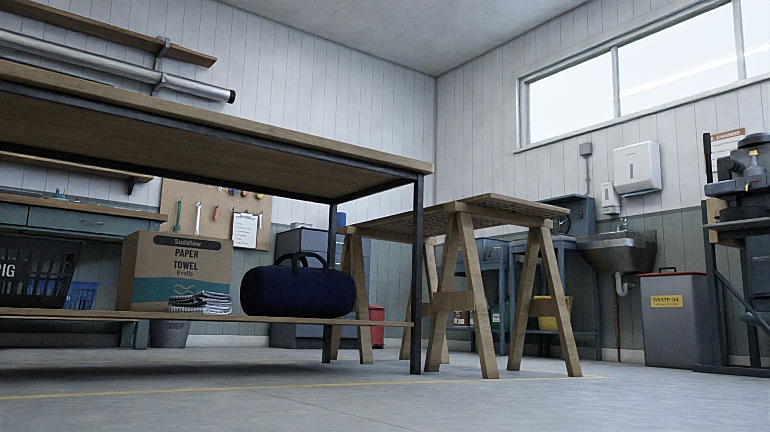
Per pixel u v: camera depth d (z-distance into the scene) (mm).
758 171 3286
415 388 1773
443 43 5778
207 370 2247
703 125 4066
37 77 1690
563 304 2650
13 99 1829
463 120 6081
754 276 3309
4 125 2076
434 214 2780
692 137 4115
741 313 3716
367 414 1201
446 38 5679
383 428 1037
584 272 4662
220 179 2733
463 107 6109
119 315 1761
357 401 1411
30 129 2109
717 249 3880
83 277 4261
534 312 2801
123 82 4612
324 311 2449
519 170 5361
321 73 5682
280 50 5457
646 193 4331
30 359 2677
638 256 4096
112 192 4451
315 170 2527
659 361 3708
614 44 4784
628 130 4521
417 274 2418
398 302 5825
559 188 4970
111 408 1199
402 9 5193
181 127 1945
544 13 5197
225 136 2028
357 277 3075
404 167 2438
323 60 5716
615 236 4077
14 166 4118
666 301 3721
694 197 4046
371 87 6009
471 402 1465
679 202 4124
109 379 1807
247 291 2388
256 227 5015
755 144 3417
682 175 4134
